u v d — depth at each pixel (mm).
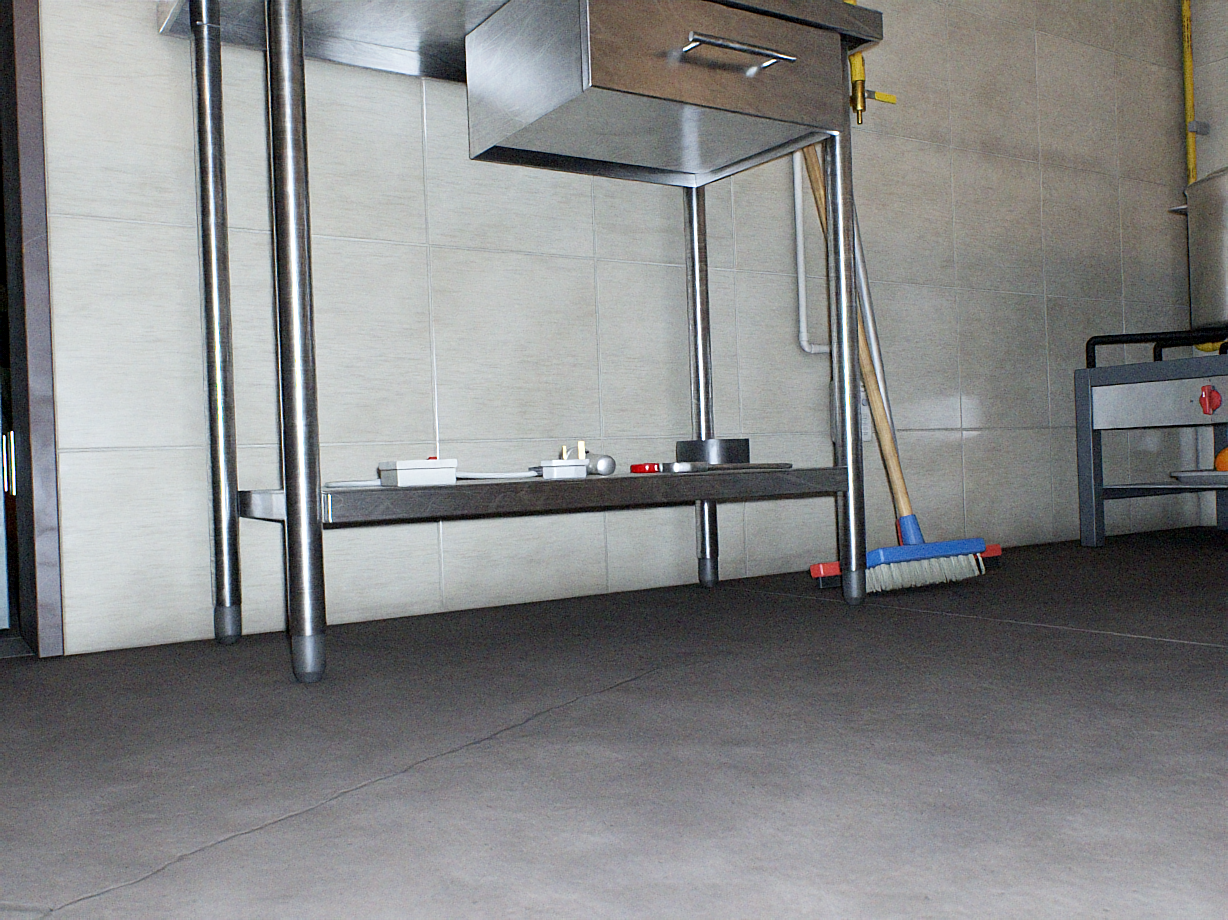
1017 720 878
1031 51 2477
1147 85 2723
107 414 1426
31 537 1391
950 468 2305
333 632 1509
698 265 1864
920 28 2280
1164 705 910
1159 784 700
